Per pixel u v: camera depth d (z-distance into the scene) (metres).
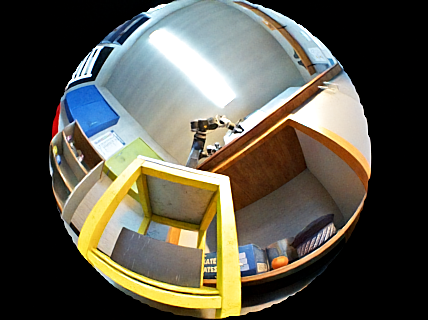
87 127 1.032
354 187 0.190
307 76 1.485
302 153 0.756
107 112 1.507
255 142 0.657
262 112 1.609
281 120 0.603
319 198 0.574
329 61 0.518
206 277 0.338
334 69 0.310
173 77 1.910
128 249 0.151
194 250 0.203
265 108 1.633
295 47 0.964
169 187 0.395
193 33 1.387
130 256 0.139
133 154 1.634
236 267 0.142
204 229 0.490
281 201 0.832
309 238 0.241
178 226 0.488
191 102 2.181
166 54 1.633
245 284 0.459
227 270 0.135
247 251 0.365
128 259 0.131
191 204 0.439
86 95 1.062
